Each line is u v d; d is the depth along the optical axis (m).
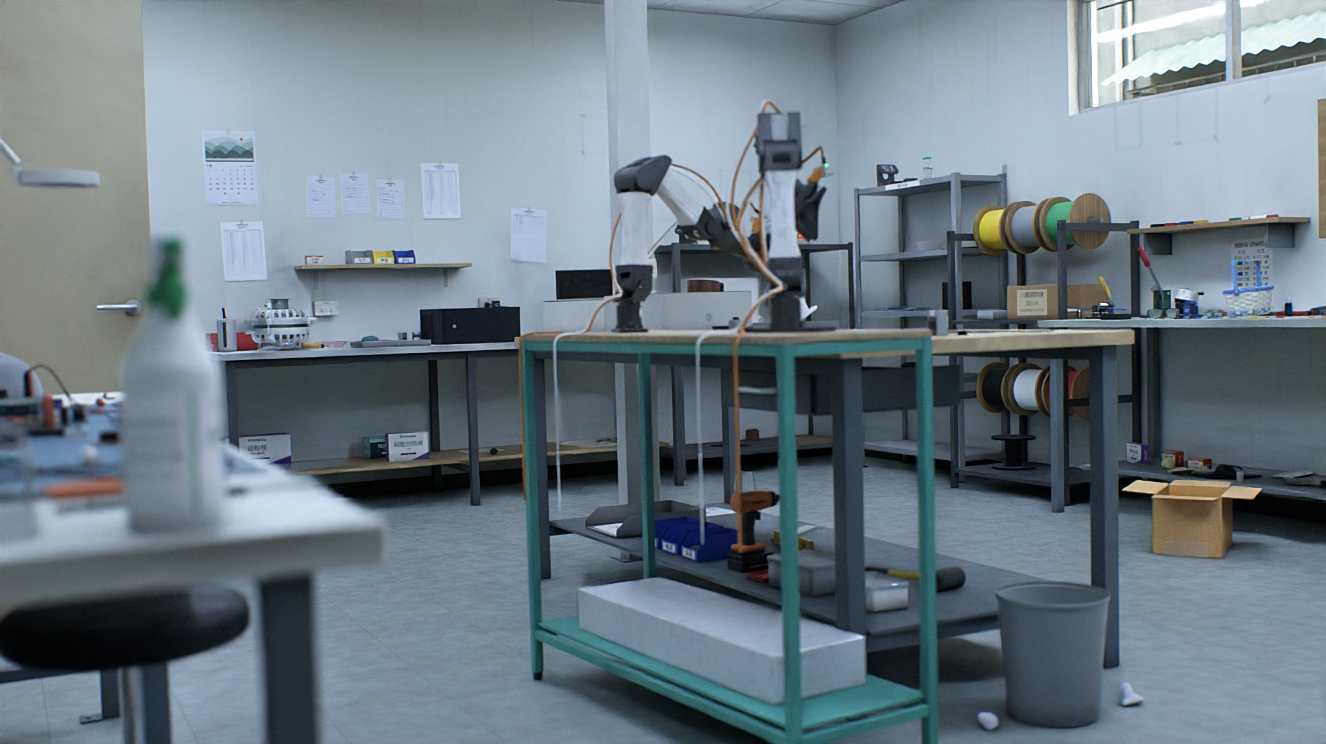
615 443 7.148
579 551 5.168
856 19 8.008
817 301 8.218
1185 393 5.920
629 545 4.151
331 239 6.824
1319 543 4.875
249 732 2.992
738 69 7.908
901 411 7.796
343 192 6.845
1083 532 5.264
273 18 6.654
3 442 1.708
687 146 7.765
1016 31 6.777
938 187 7.151
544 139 7.350
